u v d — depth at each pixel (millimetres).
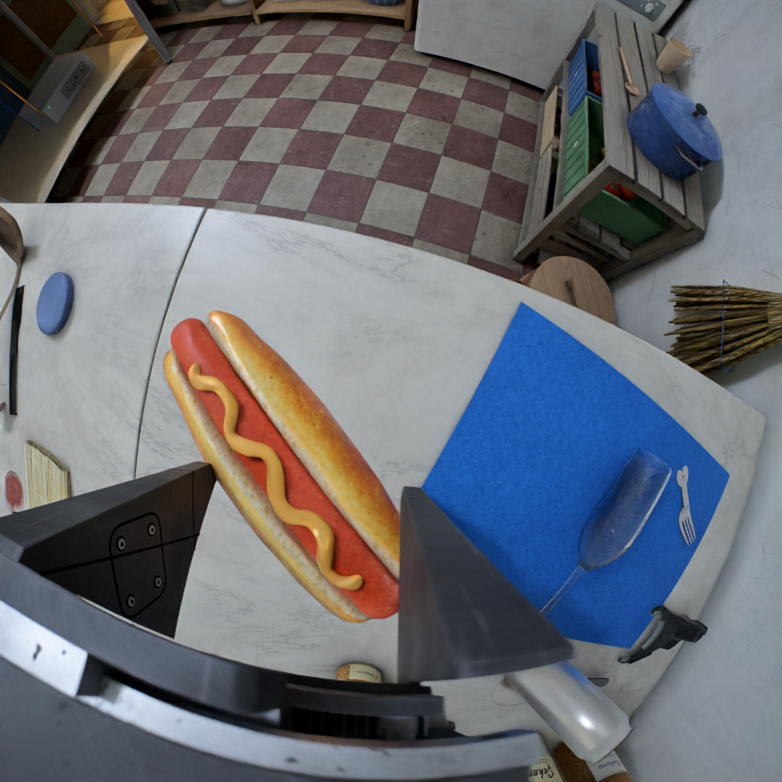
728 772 151
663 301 723
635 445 320
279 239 309
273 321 309
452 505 313
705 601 334
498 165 1173
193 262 305
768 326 317
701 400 327
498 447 314
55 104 780
